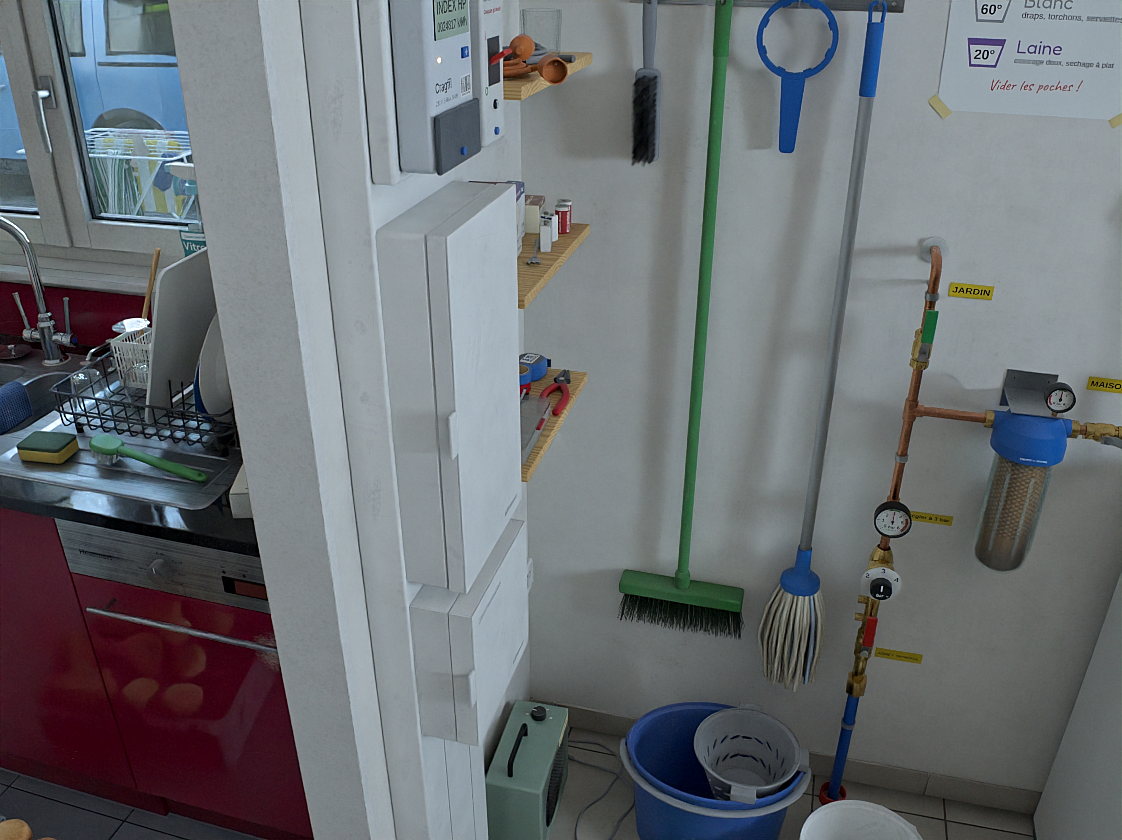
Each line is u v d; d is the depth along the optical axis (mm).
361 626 1345
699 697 2262
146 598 1720
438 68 1015
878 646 2062
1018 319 1673
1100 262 1593
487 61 1141
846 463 1888
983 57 1502
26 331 2161
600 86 1687
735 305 1804
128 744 1949
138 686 1848
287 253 1031
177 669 1789
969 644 1999
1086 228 1575
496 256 1239
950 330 1715
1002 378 1728
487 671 1419
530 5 1656
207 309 1871
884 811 1897
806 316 1776
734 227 1737
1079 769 1828
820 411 1787
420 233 1079
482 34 1115
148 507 1645
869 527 1938
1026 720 2047
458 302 1126
